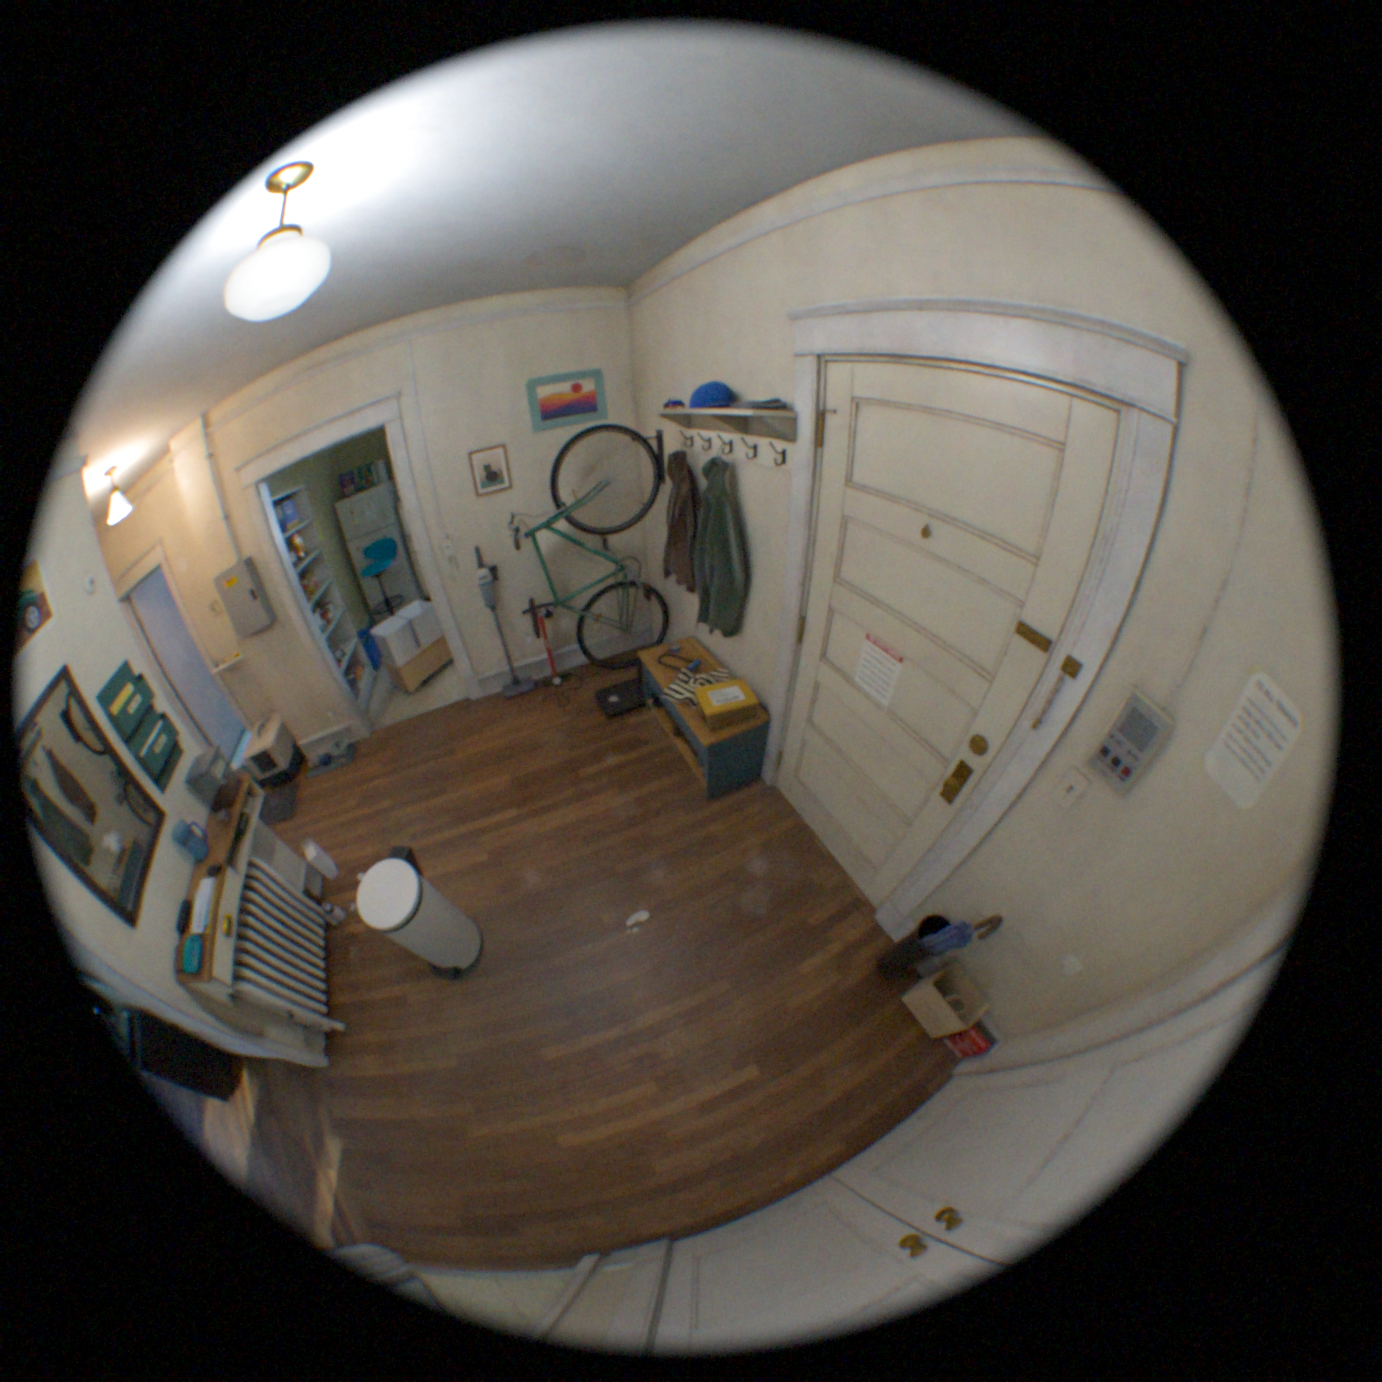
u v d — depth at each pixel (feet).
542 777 7.705
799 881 5.810
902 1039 3.576
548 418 6.876
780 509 4.773
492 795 7.347
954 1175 1.003
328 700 7.670
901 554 3.419
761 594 5.843
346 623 9.474
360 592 12.820
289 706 7.117
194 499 3.502
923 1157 1.558
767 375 3.922
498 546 7.990
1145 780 1.521
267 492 4.812
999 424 1.959
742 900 5.648
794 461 4.117
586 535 8.781
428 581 7.566
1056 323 1.050
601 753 8.171
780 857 6.182
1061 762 2.279
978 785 3.183
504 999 4.369
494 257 3.203
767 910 5.482
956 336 1.798
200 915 1.851
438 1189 1.691
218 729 7.390
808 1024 4.036
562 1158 2.556
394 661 9.372
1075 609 1.932
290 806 6.706
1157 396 0.690
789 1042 3.870
